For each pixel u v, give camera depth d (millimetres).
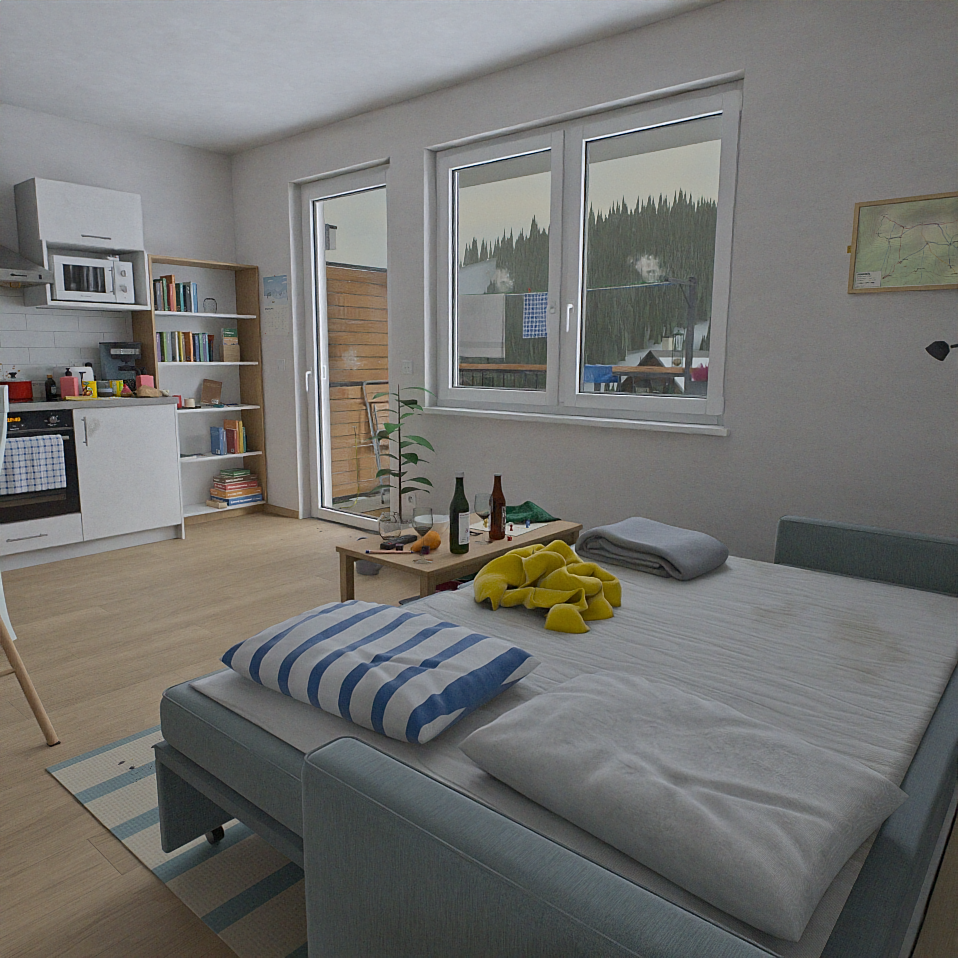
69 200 4183
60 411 4023
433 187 4149
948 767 1303
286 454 5256
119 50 3431
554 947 758
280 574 3925
